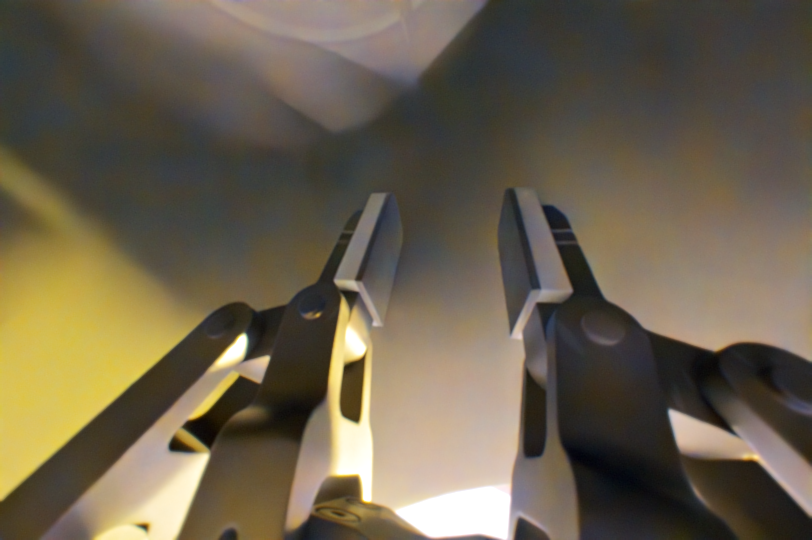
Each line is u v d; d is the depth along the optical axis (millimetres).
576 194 88
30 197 57
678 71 65
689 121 65
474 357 100
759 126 55
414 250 109
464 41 113
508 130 103
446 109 116
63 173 62
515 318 54
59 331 56
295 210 100
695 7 60
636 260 78
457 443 95
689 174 66
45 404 53
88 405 57
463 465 93
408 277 107
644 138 73
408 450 92
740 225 60
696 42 61
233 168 91
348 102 112
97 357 60
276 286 89
